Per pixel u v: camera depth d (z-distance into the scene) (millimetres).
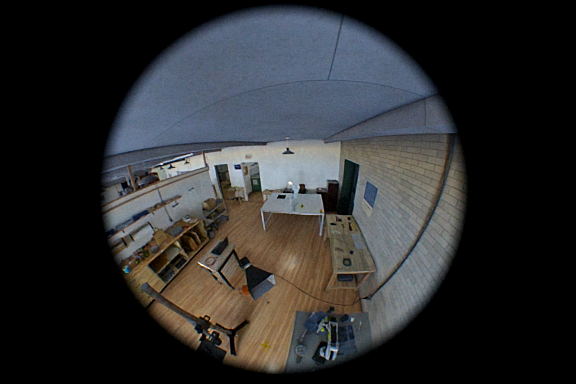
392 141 1130
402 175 997
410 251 724
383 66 162
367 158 1935
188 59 130
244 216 4512
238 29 97
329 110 656
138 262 1079
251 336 1007
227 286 1853
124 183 3977
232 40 121
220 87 298
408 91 222
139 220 1507
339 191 4221
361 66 193
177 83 193
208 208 3375
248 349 803
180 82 195
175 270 1848
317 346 544
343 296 1554
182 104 324
